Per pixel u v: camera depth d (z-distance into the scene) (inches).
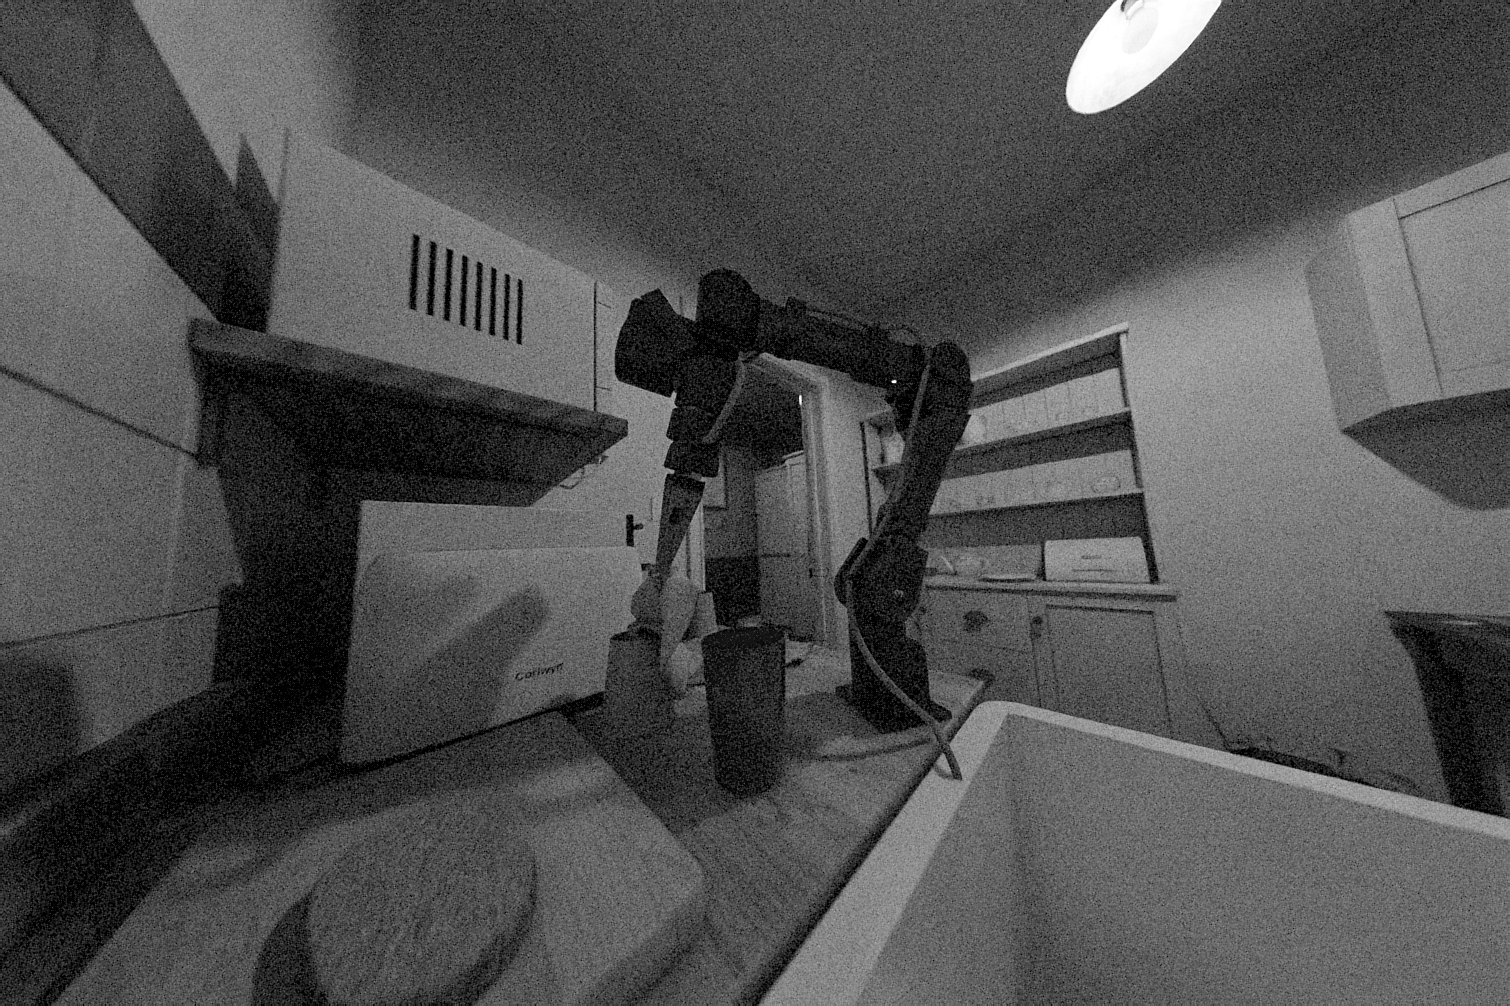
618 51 44.18
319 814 8.24
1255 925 9.52
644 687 13.12
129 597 10.22
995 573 72.53
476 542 18.40
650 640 13.29
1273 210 50.24
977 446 70.59
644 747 11.90
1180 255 56.54
